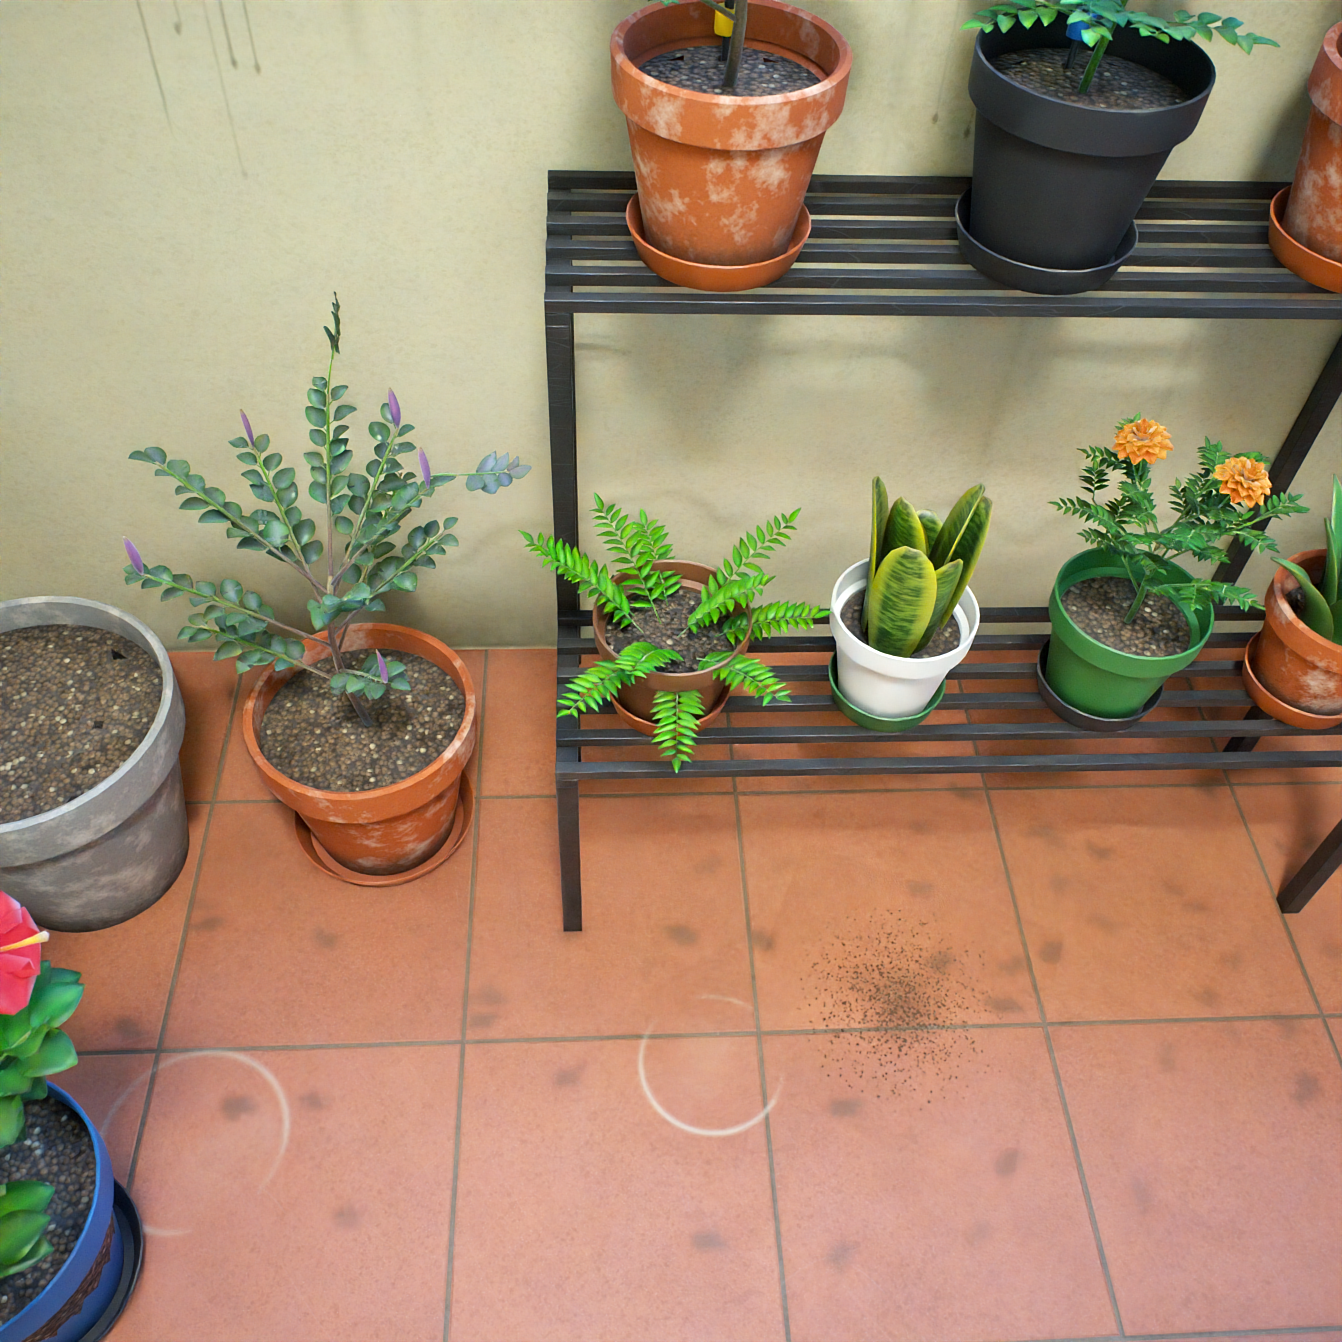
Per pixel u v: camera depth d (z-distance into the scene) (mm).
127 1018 1286
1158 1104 1277
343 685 1149
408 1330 1114
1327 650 1115
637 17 946
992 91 926
